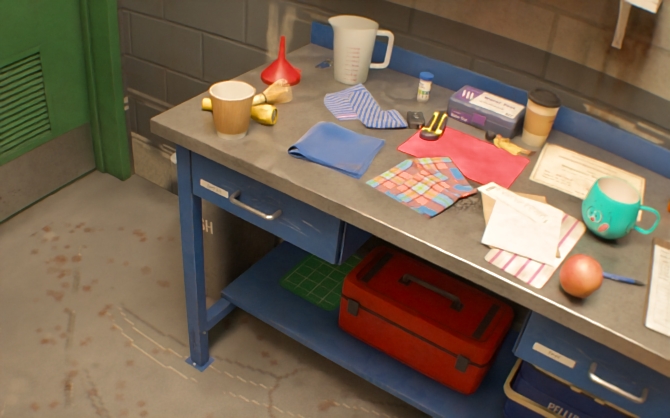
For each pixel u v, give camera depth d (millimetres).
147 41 2434
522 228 1240
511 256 1174
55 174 2728
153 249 2517
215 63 2275
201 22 2213
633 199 1216
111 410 1897
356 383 2051
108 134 2769
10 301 2229
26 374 1973
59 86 2536
